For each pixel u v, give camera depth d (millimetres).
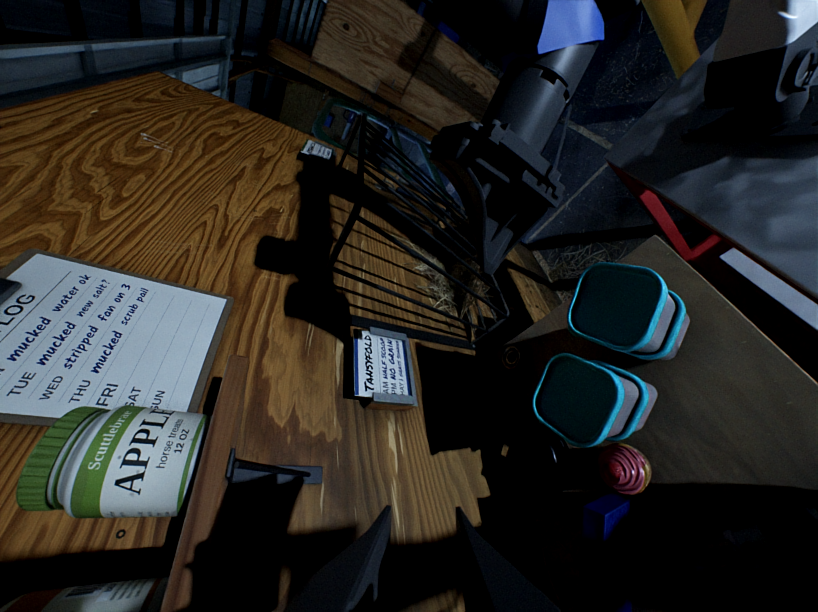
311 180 786
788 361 208
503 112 168
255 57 4056
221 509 214
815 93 239
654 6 640
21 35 1526
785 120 253
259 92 4615
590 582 236
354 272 629
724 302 262
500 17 133
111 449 167
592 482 338
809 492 178
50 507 151
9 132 364
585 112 1388
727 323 256
